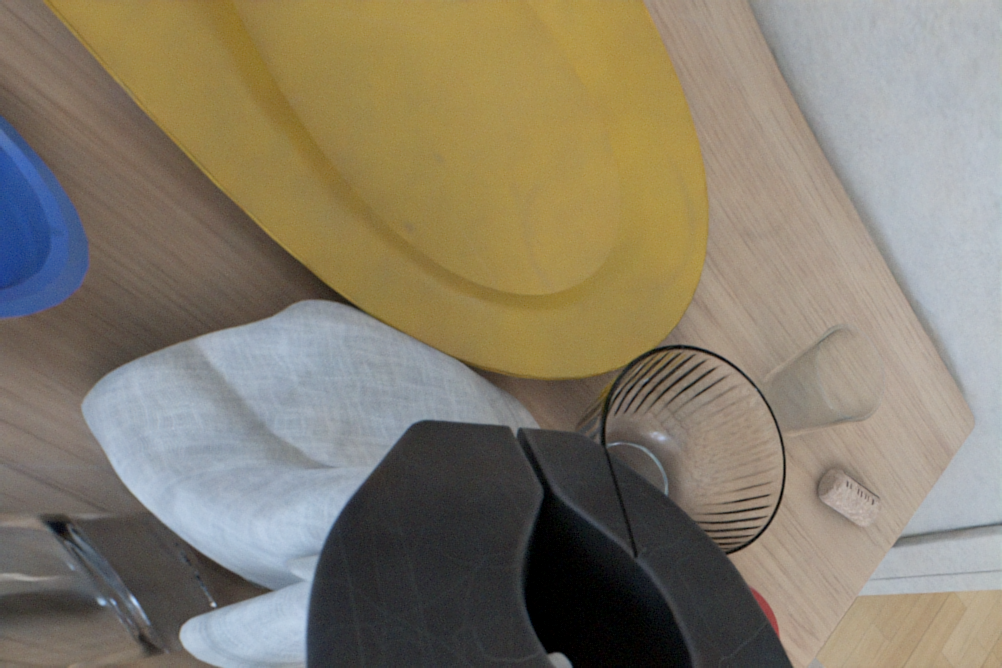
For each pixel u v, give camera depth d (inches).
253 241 10.75
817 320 16.66
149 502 8.57
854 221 17.25
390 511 4.06
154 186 10.37
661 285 13.56
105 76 10.33
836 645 55.17
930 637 61.65
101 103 10.28
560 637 5.58
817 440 16.76
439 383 10.49
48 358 9.87
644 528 4.78
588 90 13.18
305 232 10.45
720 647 4.25
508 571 4.01
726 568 4.76
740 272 15.38
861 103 16.15
